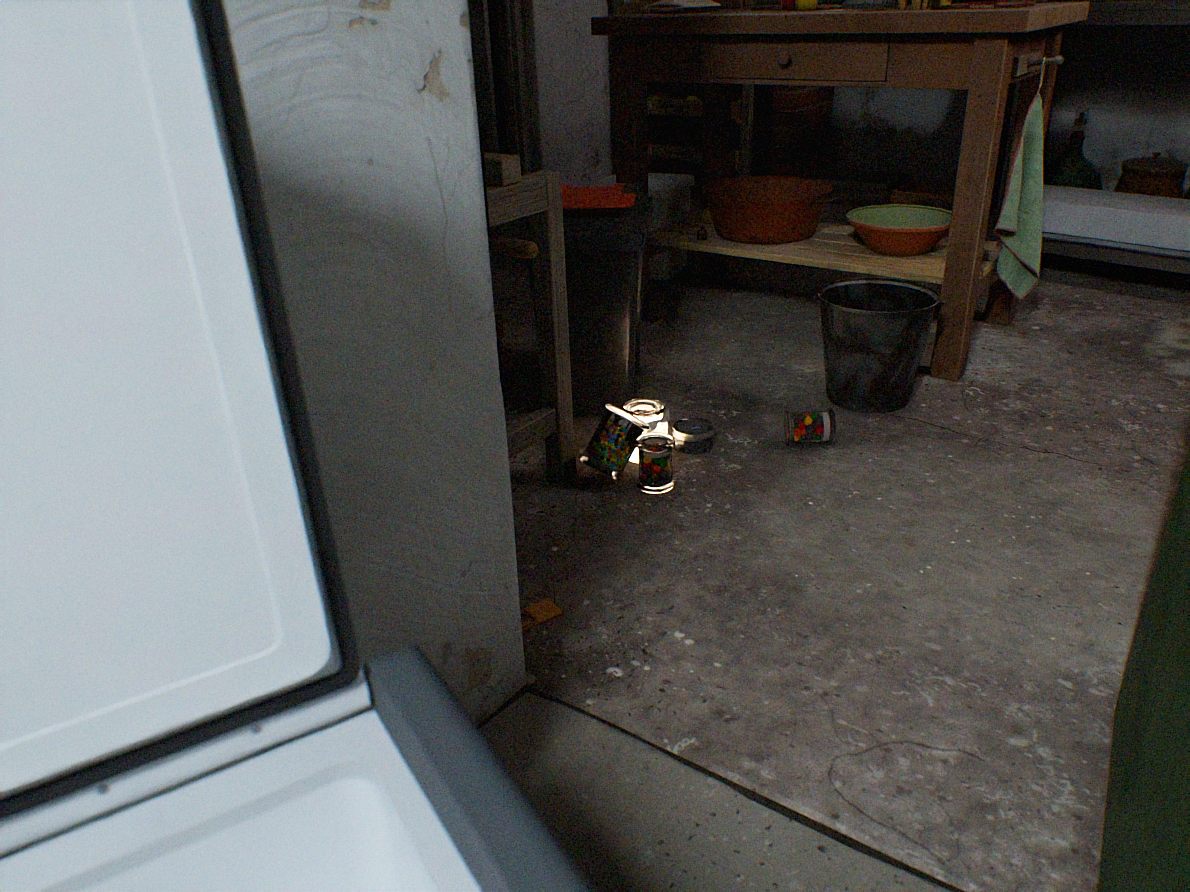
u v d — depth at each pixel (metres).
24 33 0.458
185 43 0.494
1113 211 2.868
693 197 4.485
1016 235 2.340
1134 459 1.907
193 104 0.504
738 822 1.116
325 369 0.919
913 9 2.088
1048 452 1.948
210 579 0.586
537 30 3.815
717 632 1.443
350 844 0.692
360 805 0.678
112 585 0.555
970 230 2.149
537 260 1.705
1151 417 2.085
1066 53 3.551
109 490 0.539
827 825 1.107
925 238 2.415
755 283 3.141
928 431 2.060
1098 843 1.065
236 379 0.558
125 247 0.508
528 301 3.044
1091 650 1.372
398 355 0.995
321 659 0.641
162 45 0.488
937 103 3.892
